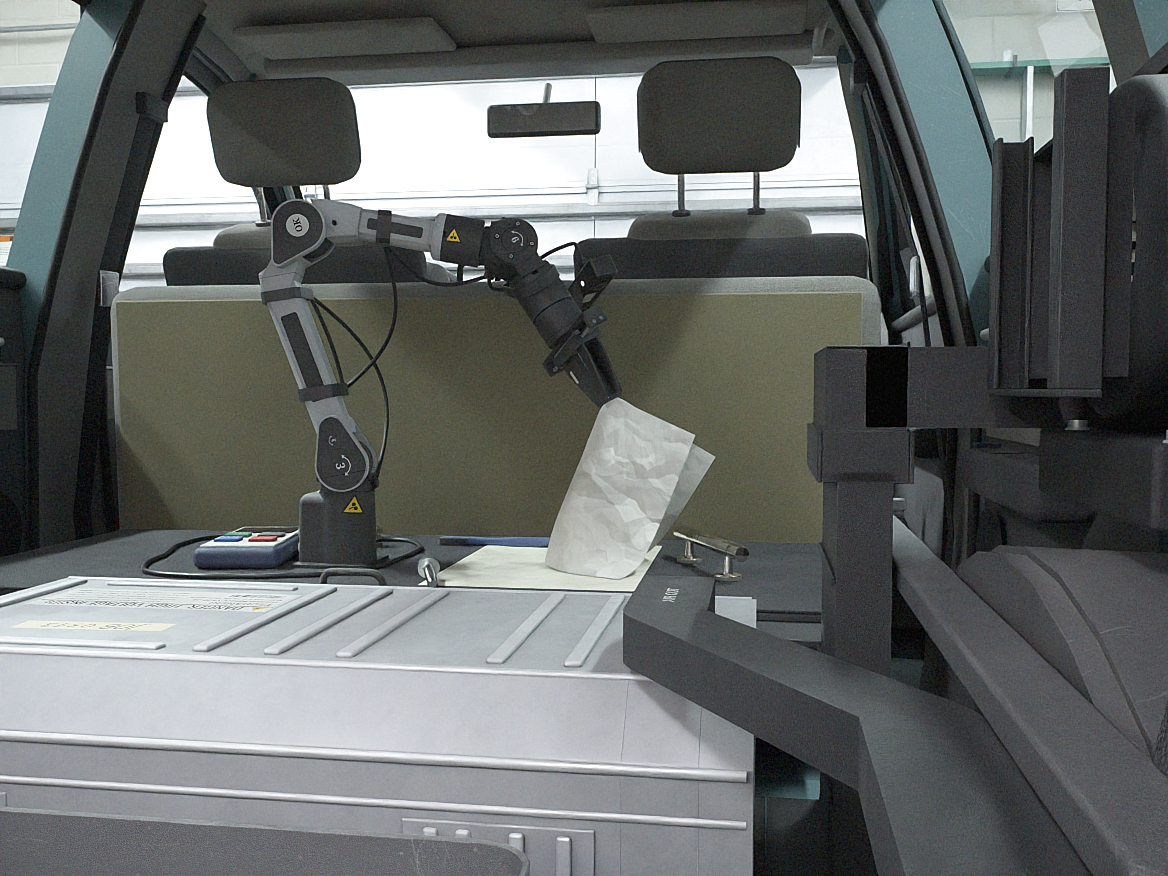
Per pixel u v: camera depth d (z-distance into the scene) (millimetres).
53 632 773
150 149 1874
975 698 438
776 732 488
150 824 566
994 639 483
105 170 1794
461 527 1638
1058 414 660
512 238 1296
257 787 656
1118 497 520
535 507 1617
